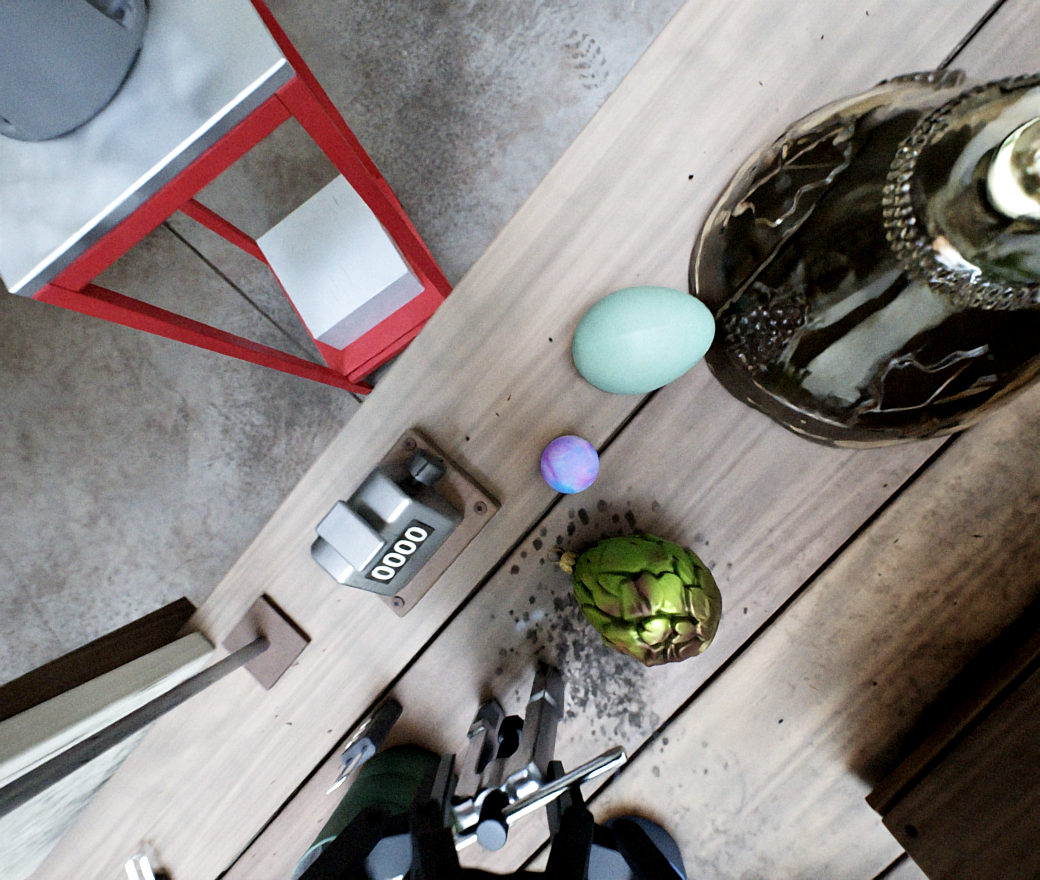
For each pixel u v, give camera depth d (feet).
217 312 3.903
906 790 0.729
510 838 0.905
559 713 0.779
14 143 1.335
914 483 0.790
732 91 0.819
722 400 0.831
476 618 0.908
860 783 0.808
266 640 0.952
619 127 0.850
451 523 0.770
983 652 0.775
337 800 0.960
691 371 0.838
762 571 0.826
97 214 1.297
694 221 0.833
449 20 3.553
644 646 0.647
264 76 1.214
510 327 0.887
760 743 0.832
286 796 0.980
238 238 3.001
